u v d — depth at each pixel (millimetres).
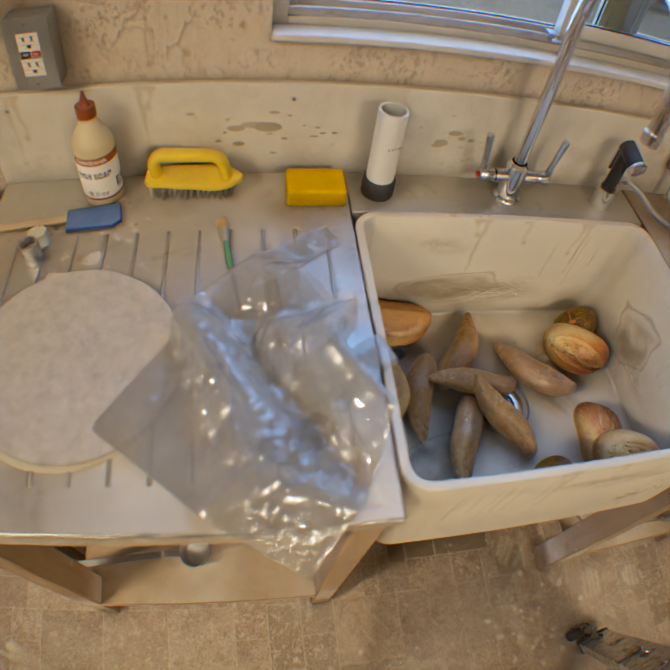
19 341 656
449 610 1362
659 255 939
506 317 1163
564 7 769
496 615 1364
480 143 925
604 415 956
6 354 642
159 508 575
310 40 728
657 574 1466
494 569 1441
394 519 605
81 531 545
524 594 1405
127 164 863
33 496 557
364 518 601
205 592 1157
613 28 815
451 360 1019
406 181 956
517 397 1046
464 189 966
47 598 1229
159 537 560
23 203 818
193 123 819
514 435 945
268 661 1233
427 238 946
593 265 1069
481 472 945
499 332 1136
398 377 929
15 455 569
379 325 757
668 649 815
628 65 846
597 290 1131
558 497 765
